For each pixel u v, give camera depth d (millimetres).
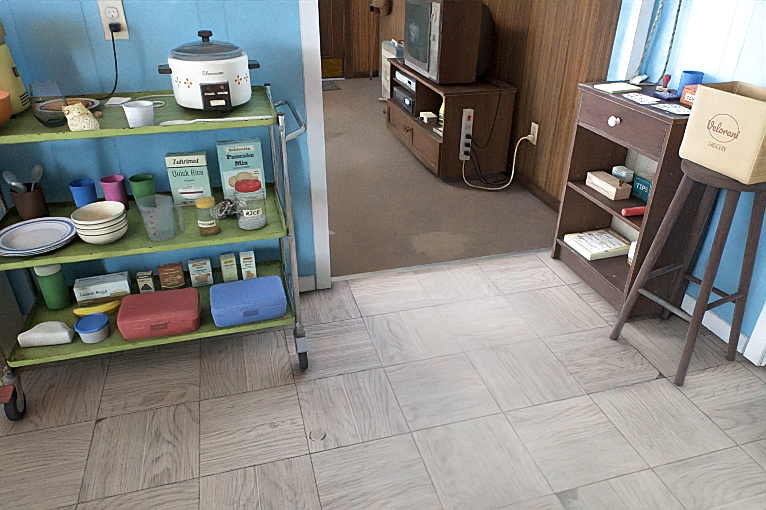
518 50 3218
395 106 3969
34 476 1514
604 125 2106
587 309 2230
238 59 1564
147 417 1705
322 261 2280
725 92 1565
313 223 2186
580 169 2382
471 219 2954
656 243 1838
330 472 1532
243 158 1835
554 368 1916
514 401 1776
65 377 1859
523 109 3249
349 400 1775
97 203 1662
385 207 3081
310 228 2206
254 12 1782
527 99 3192
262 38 1825
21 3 1604
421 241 2730
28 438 1629
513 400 1780
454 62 3167
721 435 1659
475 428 1676
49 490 1475
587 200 2474
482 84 3269
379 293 2321
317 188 2119
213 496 1463
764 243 1857
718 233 1650
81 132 1387
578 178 2402
